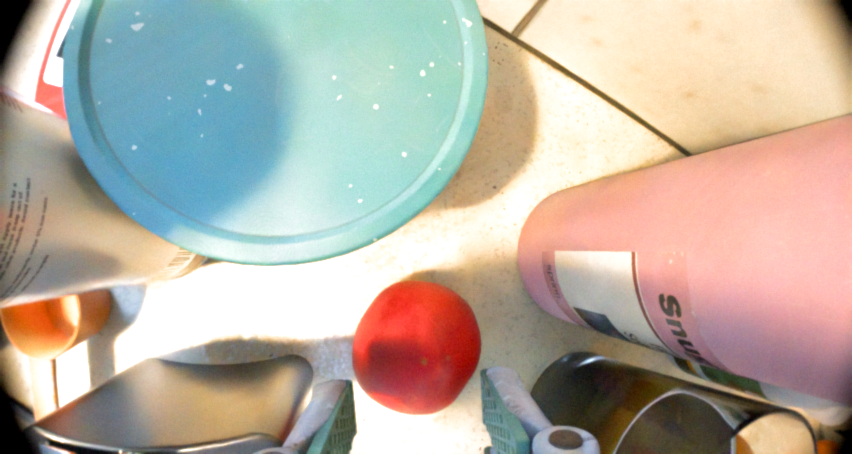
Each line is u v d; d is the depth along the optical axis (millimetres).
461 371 176
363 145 99
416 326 172
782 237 87
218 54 93
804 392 96
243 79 94
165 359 194
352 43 100
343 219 97
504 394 120
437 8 106
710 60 189
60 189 80
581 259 170
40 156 73
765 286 91
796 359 87
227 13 94
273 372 178
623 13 190
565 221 190
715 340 112
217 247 89
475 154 237
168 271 164
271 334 206
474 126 104
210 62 92
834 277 74
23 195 67
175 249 154
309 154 96
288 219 95
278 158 95
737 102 205
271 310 207
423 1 105
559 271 188
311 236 95
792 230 84
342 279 216
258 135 94
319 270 214
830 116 176
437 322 175
